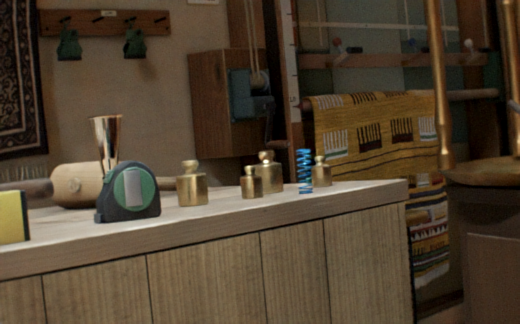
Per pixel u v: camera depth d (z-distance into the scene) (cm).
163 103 337.0
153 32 332.7
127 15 324.7
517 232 181.6
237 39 358.1
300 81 354.9
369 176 379.6
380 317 145.9
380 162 386.5
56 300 104.8
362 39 416.6
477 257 195.0
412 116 403.1
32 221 134.8
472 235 196.1
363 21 417.7
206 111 341.3
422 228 403.6
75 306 106.6
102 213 121.4
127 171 121.7
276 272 129.9
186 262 118.6
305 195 138.2
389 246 148.1
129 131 325.8
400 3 438.2
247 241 126.3
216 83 337.4
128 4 327.3
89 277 108.2
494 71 458.4
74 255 106.9
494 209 188.5
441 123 199.6
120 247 111.5
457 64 440.3
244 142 339.9
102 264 109.6
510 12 222.5
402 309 150.0
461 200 197.5
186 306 118.3
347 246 140.8
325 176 151.3
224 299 122.9
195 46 348.7
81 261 107.5
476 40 468.0
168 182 164.3
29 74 290.9
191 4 347.5
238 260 125.0
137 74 329.1
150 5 334.3
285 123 347.7
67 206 151.5
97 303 108.8
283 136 348.6
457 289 462.6
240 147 338.4
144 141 330.2
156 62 335.4
